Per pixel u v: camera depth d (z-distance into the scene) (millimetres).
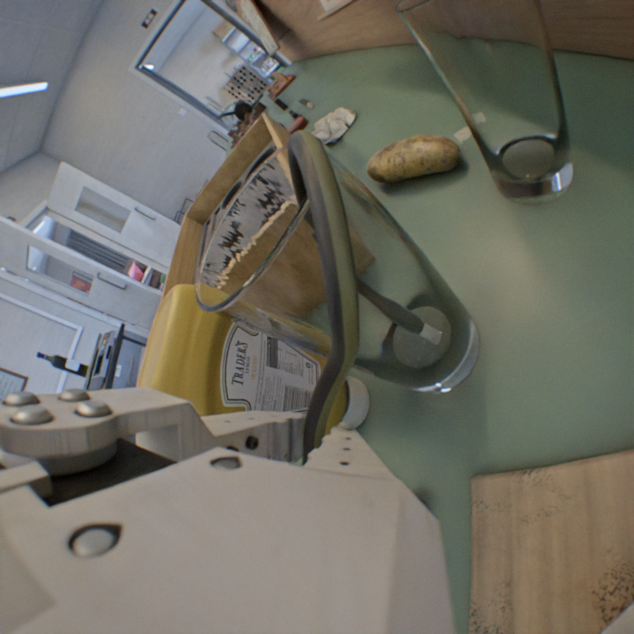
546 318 132
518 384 133
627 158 108
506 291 155
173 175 3144
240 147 484
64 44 1412
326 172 53
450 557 116
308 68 895
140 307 2120
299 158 57
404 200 248
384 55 435
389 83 365
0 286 1375
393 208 254
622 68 113
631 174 106
